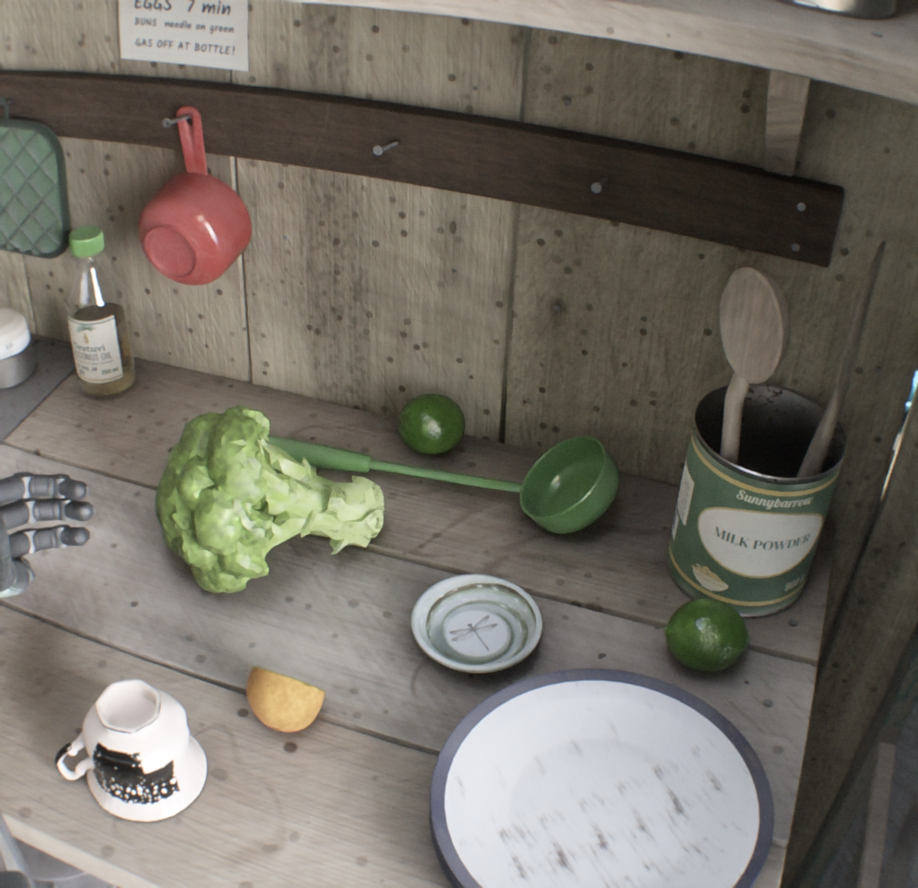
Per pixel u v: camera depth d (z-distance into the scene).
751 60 0.544
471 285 0.940
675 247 0.857
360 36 0.834
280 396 1.067
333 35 0.841
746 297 0.744
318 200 0.939
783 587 0.843
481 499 0.959
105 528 0.912
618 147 0.800
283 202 0.951
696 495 0.825
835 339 0.855
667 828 0.677
